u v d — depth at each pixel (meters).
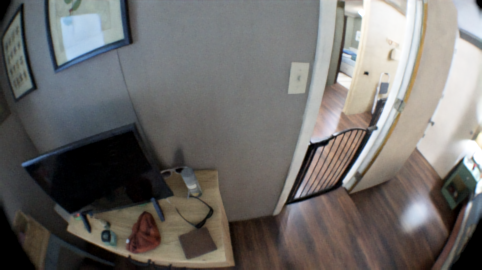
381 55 1.880
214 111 0.526
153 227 0.391
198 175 0.643
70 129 0.435
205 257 0.352
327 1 0.355
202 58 0.424
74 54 0.294
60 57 0.272
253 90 0.507
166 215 0.468
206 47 0.408
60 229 0.386
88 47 0.304
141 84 0.426
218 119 0.546
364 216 0.984
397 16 1.471
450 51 0.370
